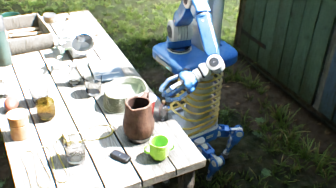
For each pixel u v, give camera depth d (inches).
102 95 81.32
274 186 103.01
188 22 85.43
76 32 89.68
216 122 104.13
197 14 74.49
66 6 187.70
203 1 75.45
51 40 94.97
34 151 68.04
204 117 99.94
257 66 143.61
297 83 125.83
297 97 128.79
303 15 117.52
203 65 72.03
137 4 192.46
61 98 80.24
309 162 110.36
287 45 126.10
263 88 134.65
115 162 66.39
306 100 124.08
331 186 103.89
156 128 73.51
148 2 194.82
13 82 84.10
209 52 72.24
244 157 110.98
